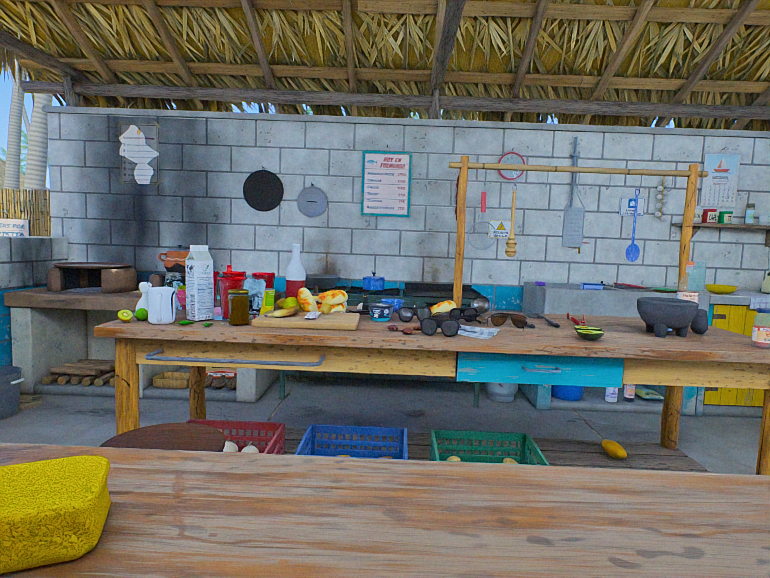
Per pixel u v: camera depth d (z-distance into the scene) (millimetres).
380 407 3401
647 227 3932
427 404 3502
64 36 3841
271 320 1663
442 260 3982
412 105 4051
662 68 3920
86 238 4005
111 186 3957
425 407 3436
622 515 348
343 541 306
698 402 3464
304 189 3924
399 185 3914
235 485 369
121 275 3524
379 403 3484
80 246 4013
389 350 1617
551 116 4446
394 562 288
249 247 3993
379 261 3990
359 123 3881
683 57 3832
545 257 3972
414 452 2074
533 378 1609
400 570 281
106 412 3105
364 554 294
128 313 1643
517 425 3159
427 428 3050
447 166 3908
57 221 3995
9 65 4116
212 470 391
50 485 292
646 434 3089
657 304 1720
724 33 3472
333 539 307
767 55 3786
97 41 3911
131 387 1627
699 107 3999
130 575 268
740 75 3955
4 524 261
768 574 290
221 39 3822
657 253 3952
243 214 3967
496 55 3897
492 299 4006
